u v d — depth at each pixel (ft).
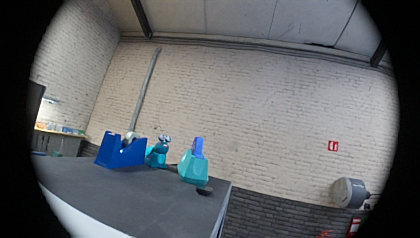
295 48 8.610
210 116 8.667
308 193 7.001
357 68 7.809
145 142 1.868
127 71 10.335
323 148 7.323
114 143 1.368
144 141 1.844
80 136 8.815
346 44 7.734
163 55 10.094
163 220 0.733
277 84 8.418
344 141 7.194
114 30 10.514
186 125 8.773
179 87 9.379
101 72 10.288
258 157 7.766
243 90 8.656
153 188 1.148
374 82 7.472
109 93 10.210
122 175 1.248
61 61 7.549
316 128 7.578
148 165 1.880
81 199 0.683
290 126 7.824
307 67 8.329
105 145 1.374
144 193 1.009
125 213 0.698
